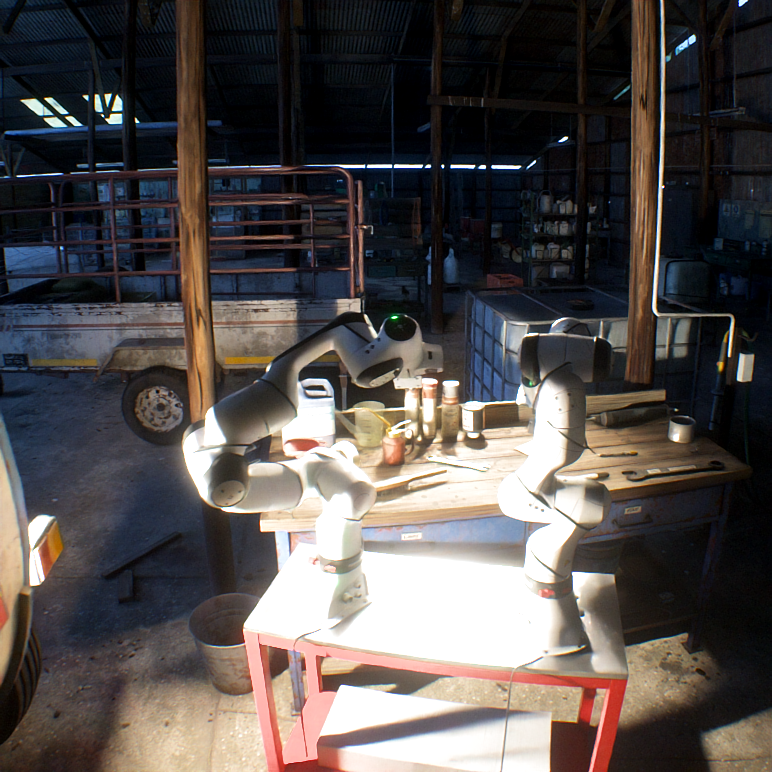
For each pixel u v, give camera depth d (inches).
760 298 336.88
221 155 668.88
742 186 366.75
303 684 76.03
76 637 86.58
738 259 329.15
